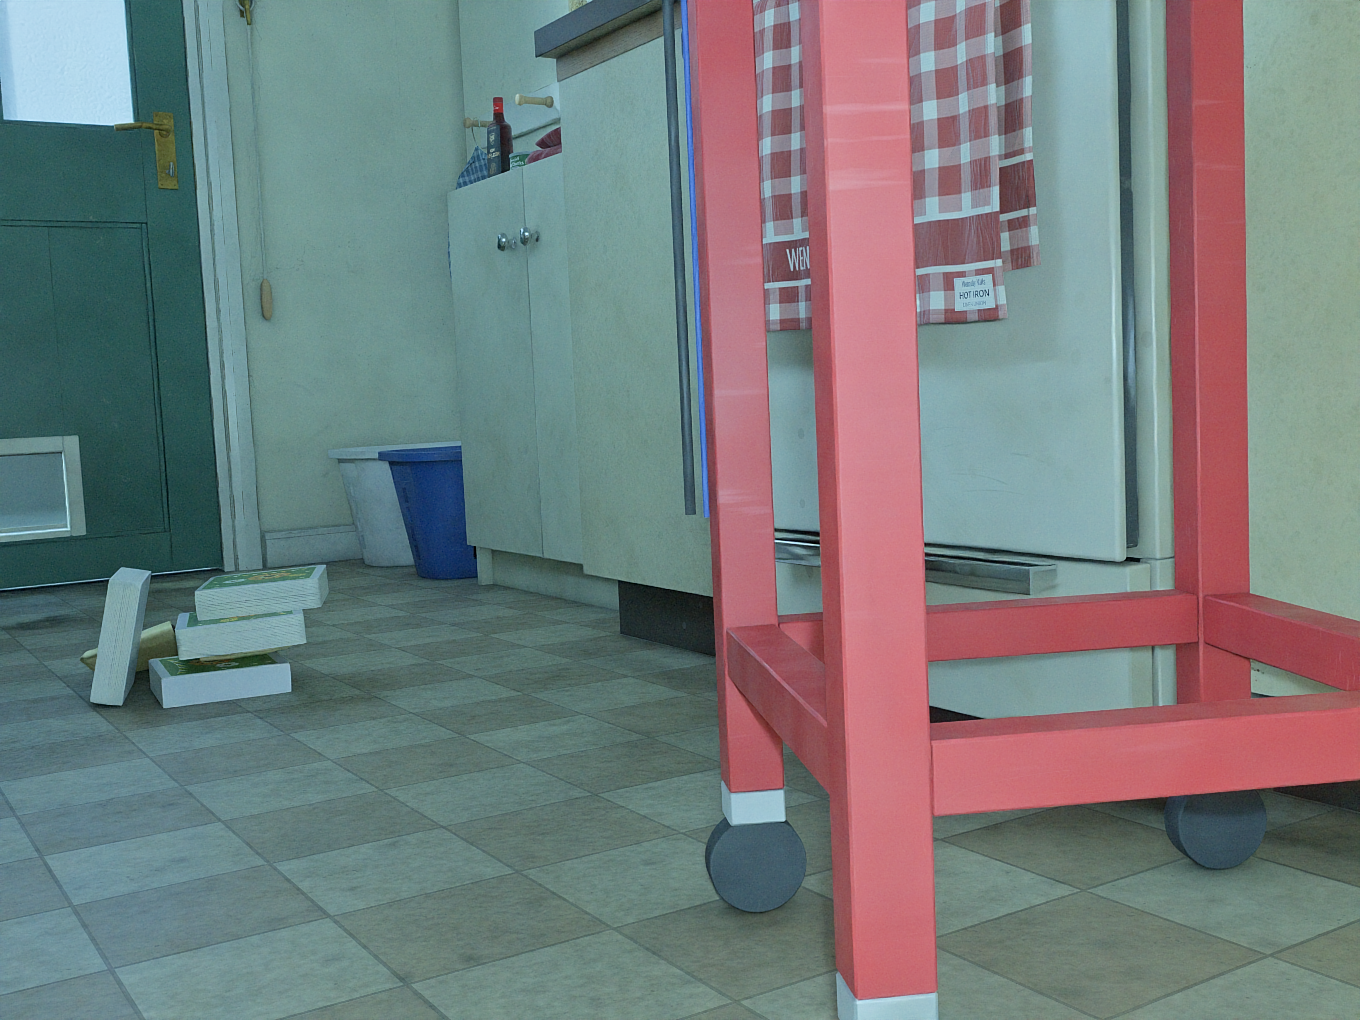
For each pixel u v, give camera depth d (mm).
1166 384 1191
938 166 1224
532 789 1365
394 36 3483
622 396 2036
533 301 2534
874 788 648
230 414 3308
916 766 650
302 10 3361
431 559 2994
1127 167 1175
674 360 1911
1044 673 1269
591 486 2137
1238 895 1010
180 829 1286
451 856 1175
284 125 3351
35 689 1983
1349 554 1107
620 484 2062
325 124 3403
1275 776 676
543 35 2082
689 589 1927
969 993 870
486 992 903
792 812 1254
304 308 3398
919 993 659
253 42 3304
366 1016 876
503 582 2848
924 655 646
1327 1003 834
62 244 3121
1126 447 1190
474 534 2837
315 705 1793
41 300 3104
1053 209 1203
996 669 1320
